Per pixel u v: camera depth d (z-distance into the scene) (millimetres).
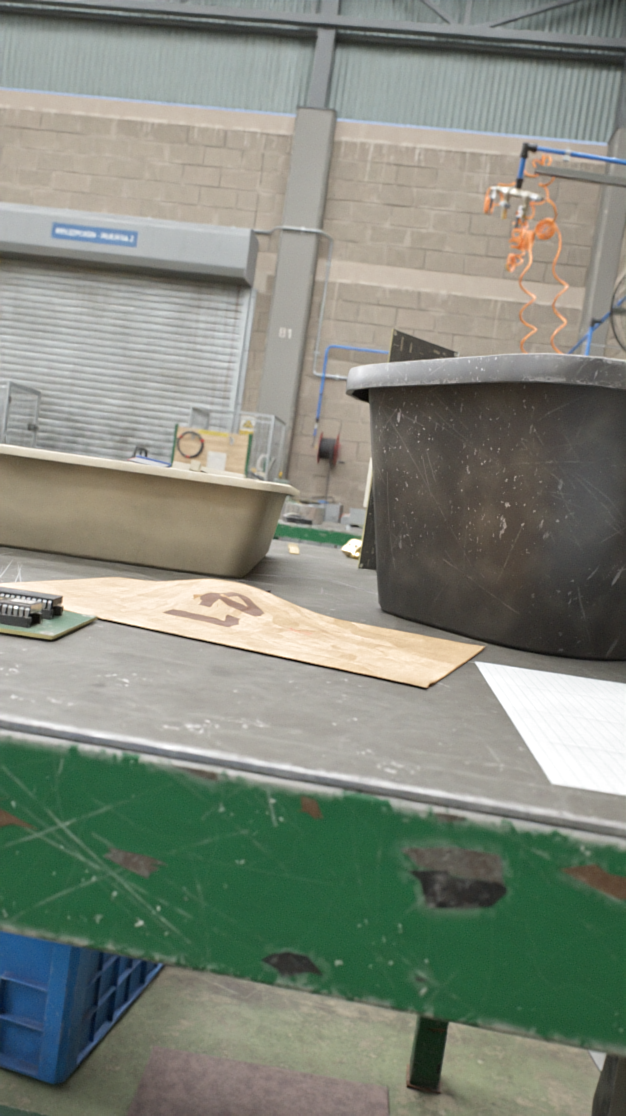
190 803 244
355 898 240
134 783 246
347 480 8876
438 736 297
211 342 8888
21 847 251
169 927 247
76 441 9115
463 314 8646
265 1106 1344
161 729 259
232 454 6882
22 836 250
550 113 8418
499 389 523
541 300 8545
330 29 8452
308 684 352
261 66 8713
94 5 8672
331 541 3186
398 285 8697
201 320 8887
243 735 265
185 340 8918
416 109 8563
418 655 456
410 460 593
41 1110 1277
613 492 504
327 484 8497
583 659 537
